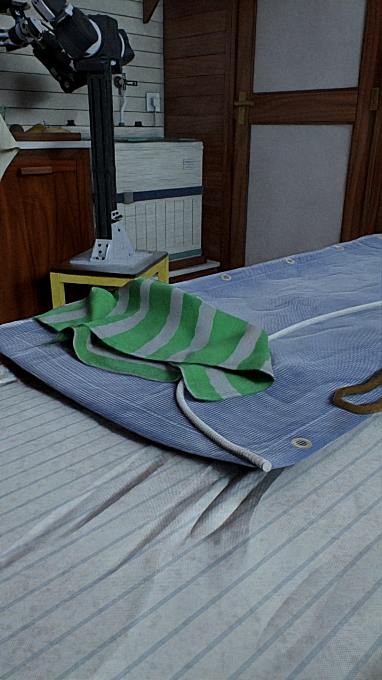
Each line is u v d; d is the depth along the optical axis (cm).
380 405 41.3
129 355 52.0
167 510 32.3
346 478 35.2
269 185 252.6
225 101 256.4
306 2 217.0
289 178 243.5
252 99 246.4
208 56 258.4
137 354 51.0
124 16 259.0
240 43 243.5
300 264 87.0
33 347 53.4
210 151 272.5
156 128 274.0
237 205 268.7
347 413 41.4
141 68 273.1
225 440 36.4
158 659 23.2
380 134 206.1
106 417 41.1
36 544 29.7
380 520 31.4
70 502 33.0
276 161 246.4
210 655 23.3
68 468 36.5
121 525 31.0
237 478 35.2
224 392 44.8
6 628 24.6
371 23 199.6
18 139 191.6
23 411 44.4
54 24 152.5
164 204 253.1
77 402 43.5
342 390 43.7
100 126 177.4
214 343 52.9
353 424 39.8
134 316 58.9
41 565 28.2
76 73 190.8
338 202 228.6
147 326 56.8
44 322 57.3
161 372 48.8
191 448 36.7
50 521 31.4
